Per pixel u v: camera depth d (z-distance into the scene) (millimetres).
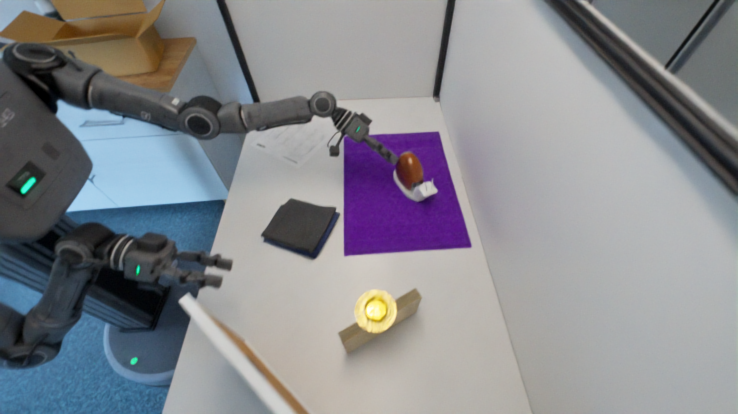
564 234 473
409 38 1049
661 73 305
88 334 1436
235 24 985
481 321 701
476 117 819
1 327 584
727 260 259
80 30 1242
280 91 1178
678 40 1064
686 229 291
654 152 320
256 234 846
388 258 799
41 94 653
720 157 243
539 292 552
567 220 464
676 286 303
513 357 656
